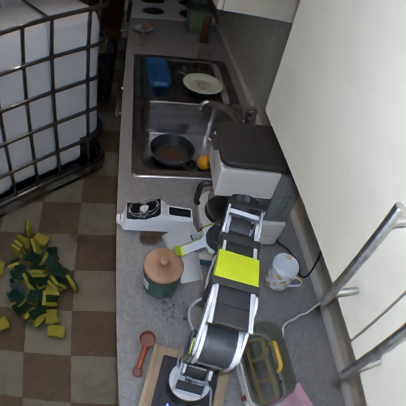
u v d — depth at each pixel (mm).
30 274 1921
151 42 2042
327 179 487
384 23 344
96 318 1839
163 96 1670
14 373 1529
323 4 474
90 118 2207
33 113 1862
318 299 1079
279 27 1412
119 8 4739
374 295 375
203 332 502
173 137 1694
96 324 1817
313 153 526
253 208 725
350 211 432
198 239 841
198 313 990
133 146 1389
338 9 436
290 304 1058
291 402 838
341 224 451
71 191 2376
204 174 1358
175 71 1850
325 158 493
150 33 2131
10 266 1851
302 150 560
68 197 2338
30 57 1619
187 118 1708
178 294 1019
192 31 2232
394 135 350
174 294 1016
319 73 503
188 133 1767
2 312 1730
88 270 2019
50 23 1552
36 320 1668
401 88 332
